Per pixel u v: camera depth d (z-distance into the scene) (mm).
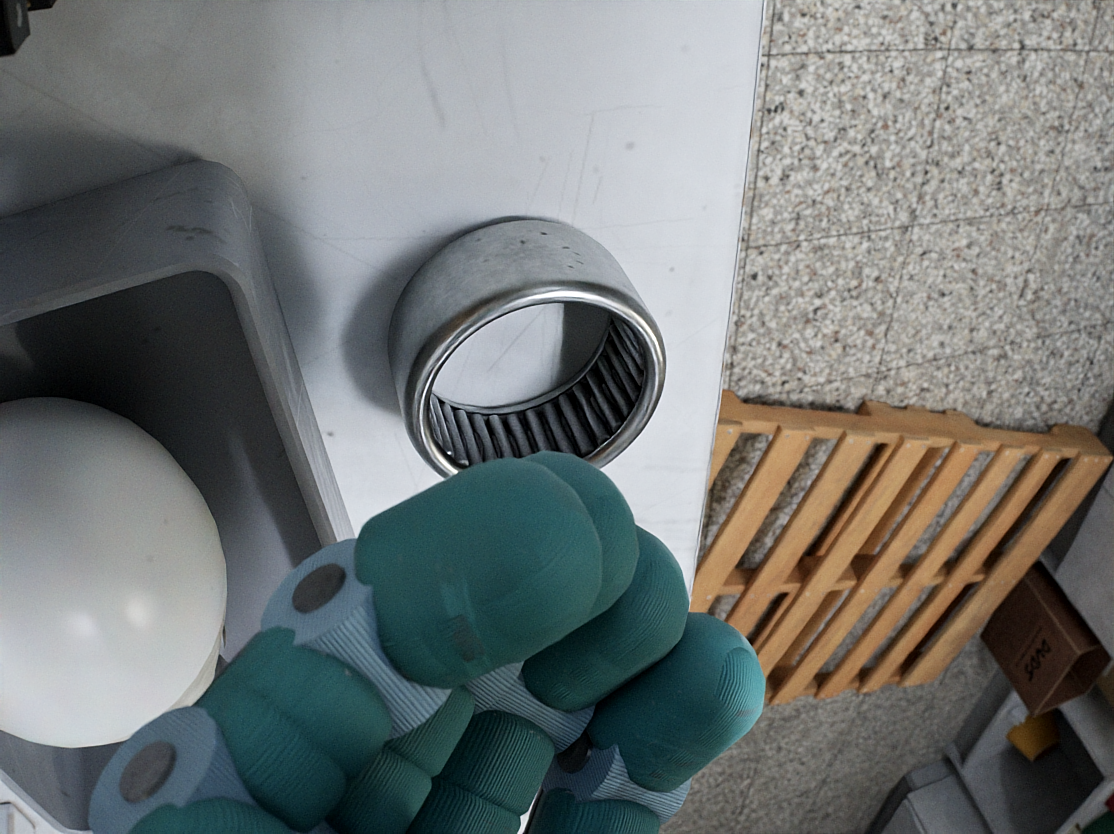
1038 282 1602
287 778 65
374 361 185
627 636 100
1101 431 2008
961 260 1505
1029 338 1698
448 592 70
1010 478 2003
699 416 223
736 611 1777
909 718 2739
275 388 140
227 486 190
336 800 70
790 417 1509
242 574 208
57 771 212
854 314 1512
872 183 1344
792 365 1545
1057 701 2323
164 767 62
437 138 159
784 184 1302
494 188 168
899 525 1783
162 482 145
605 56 157
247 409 180
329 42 142
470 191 167
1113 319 1750
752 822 2906
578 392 197
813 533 1685
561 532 72
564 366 201
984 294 1577
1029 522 1958
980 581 2074
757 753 2528
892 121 1280
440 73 151
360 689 70
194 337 166
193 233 126
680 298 198
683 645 108
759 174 1278
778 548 1681
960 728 2976
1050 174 1436
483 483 73
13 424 133
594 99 162
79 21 125
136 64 133
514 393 201
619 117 166
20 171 137
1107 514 1959
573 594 72
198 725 66
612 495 92
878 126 1279
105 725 138
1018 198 1450
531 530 71
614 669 103
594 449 188
